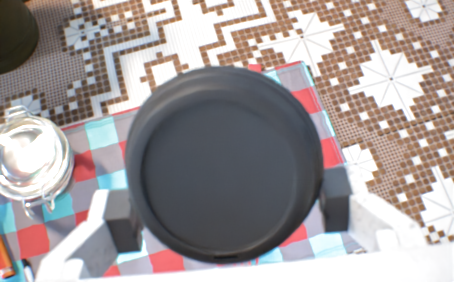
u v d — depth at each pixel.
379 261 0.126
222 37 0.504
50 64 0.489
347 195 0.158
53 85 0.480
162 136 0.152
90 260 0.158
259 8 0.518
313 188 0.153
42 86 0.480
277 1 0.521
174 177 0.154
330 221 0.166
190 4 0.517
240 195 0.153
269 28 0.509
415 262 0.123
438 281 0.118
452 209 0.441
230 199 0.153
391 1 0.524
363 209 0.154
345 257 0.129
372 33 0.509
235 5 0.517
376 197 0.156
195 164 0.153
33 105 0.471
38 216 0.431
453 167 0.456
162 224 0.156
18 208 0.433
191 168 0.153
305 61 0.494
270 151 0.150
